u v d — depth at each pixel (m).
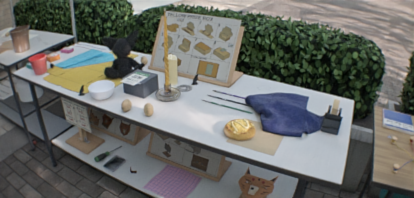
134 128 1.776
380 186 0.802
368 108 1.495
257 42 1.643
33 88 1.579
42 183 1.699
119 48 1.365
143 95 1.258
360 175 1.591
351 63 1.433
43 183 1.698
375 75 1.404
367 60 1.388
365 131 1.471
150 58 1.690
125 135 1.803
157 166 1.609
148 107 1.121
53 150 2.011
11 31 1.719
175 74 1.366
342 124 1.101
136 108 1.198
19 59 1.628
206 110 1.192
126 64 1.409
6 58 1.660
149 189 1.446
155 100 1.258
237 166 1.619
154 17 1.928
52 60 1.671
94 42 2.291
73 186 1.708
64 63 1.619
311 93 1.332
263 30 1.643
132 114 1.157
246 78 1.462
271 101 1.145
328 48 1.479
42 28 2.585
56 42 1.898
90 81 1.417
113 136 1.832
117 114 1.159
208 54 1.423
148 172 1.563
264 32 1.633
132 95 1.296
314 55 1.516
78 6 2.224
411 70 1.480
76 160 1.933
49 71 1.536
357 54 1.416
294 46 1.550
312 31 1.564
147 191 1.437
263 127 1.055
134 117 1.138
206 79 1.408
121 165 1.603
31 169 1.802
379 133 1.038
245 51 1.687
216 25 1.413
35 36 2.078
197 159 1.569
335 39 1.469
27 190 1.620
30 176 1.739
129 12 2.354
